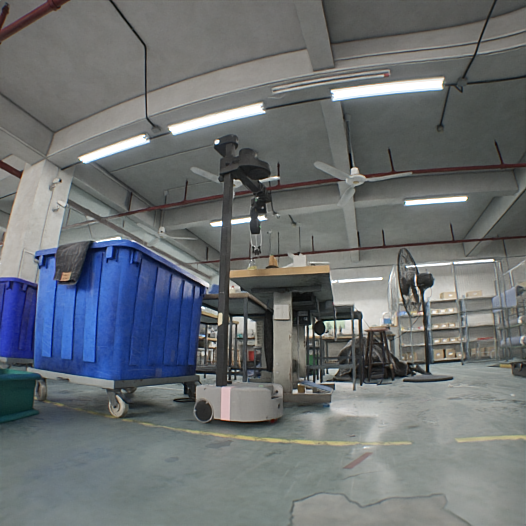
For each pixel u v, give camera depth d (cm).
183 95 351.4
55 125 418.0
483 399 153.7
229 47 313.6
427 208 684.8
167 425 120.8
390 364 352.3
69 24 265.7
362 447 90.4
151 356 155.3
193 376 199.4
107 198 557.7
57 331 141.4
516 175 490.1
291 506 51.8
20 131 374.2
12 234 402.3
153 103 365.8
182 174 579.4
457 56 252.7
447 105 374.8
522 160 460.6
